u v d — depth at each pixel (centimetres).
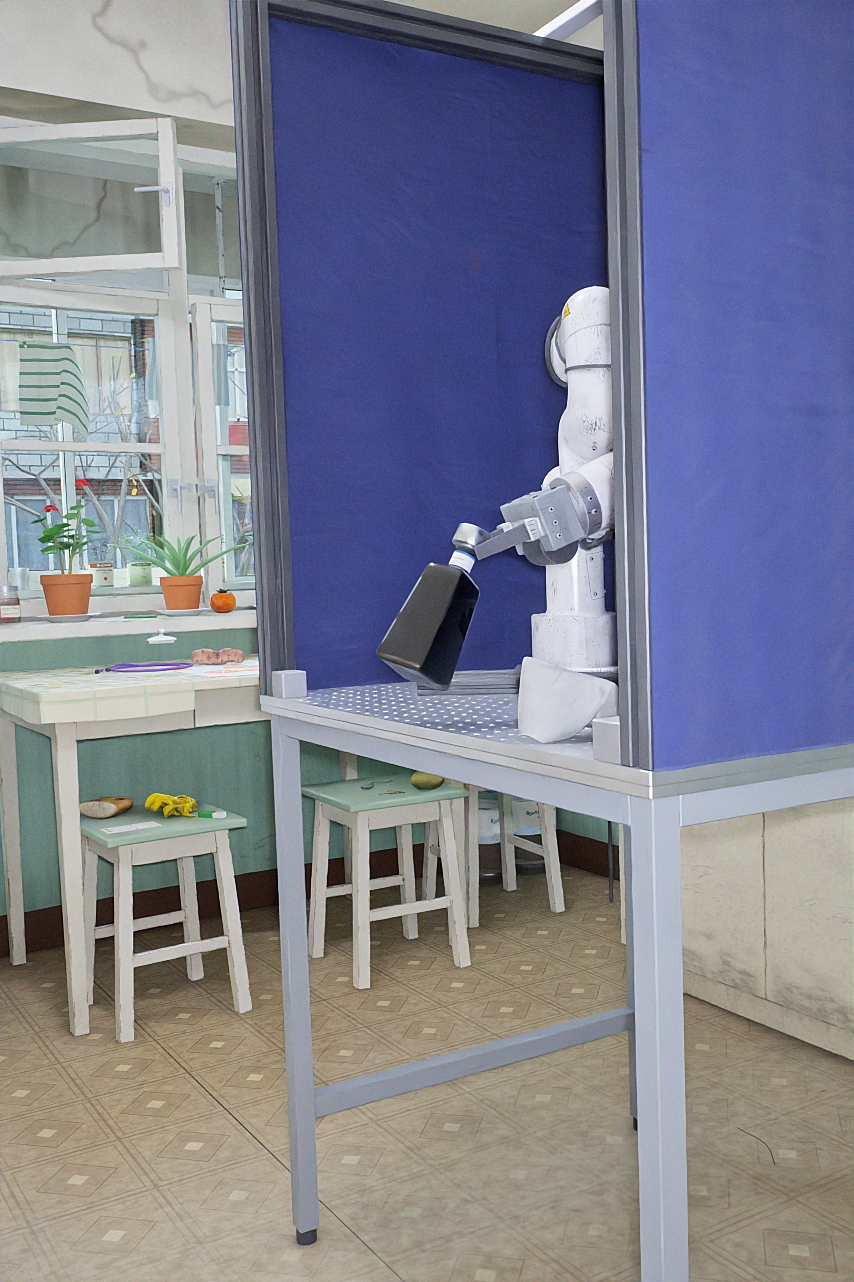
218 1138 209.7
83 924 258.4
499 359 190.6
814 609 106.3
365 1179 193.8
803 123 103.3
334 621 178.2
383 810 286.1
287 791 170.7
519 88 190.2
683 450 98.0
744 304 101.0
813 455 105.5
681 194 96.9
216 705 273.3
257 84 165.1
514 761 116.1
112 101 321.3
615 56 96.9
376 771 371.7
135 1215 185.2
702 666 100.2
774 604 104.1
